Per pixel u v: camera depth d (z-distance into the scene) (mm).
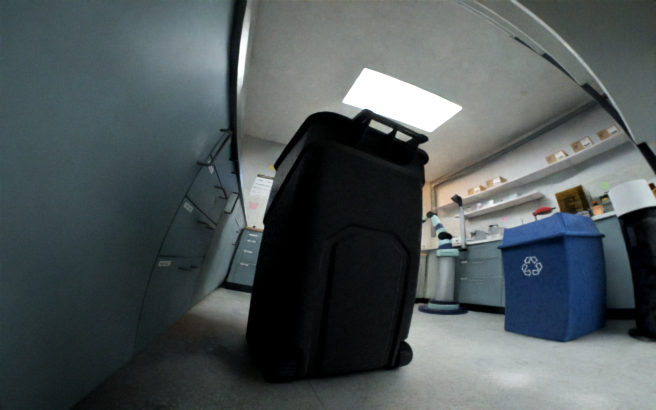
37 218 92
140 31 123
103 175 173
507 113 2047
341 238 646
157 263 357
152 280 337
